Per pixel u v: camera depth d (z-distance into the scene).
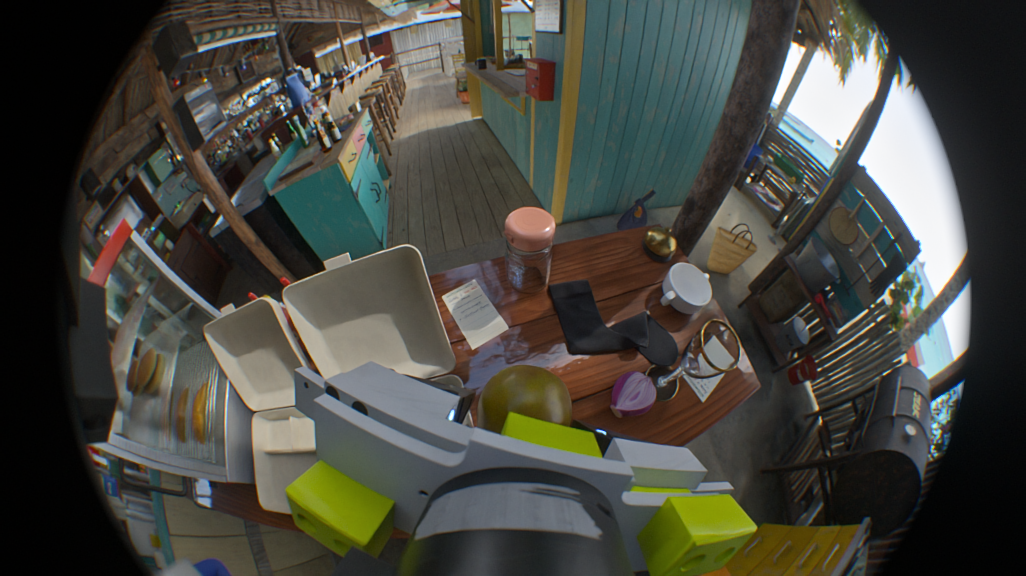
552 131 1.429
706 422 0.354
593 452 0.062
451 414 0.089
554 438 0.066
